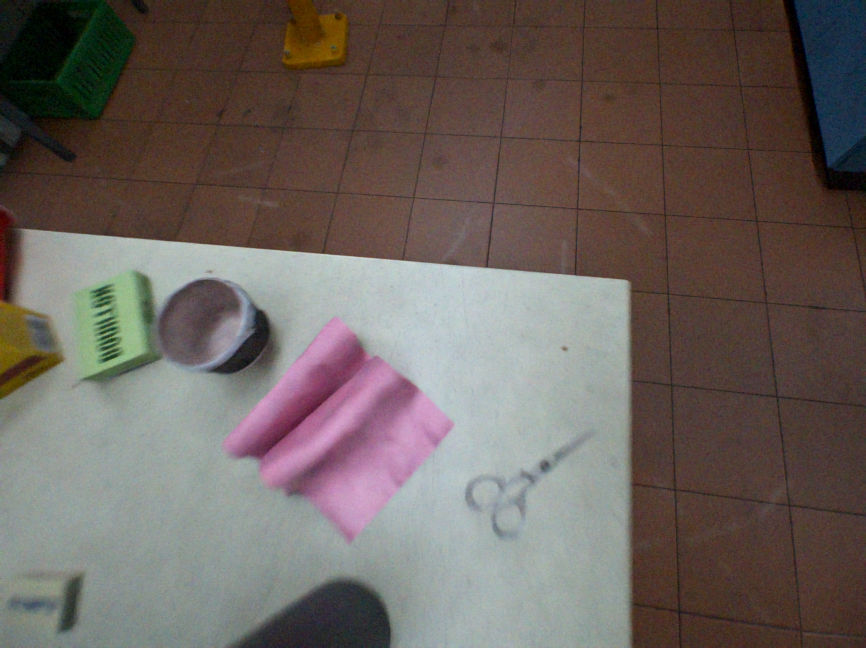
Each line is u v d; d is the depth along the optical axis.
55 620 0.295
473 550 0.302
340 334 0.309
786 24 1.385
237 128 1.440
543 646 0.280
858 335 1.044
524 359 0.344
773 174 1.209
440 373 0.346
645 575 0.918
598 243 1.186
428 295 0.370
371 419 0.311
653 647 0.875
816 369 1.027
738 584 0.898
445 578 0.298
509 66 1.426
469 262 1.200
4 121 1.467
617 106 1.334
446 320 0.361
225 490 0.330
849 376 1.015
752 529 0.929
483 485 0.316
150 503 0.332
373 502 0.316
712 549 0.923
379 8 1.574
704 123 1.286
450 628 0.288
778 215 1.167
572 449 0.316
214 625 0.300
